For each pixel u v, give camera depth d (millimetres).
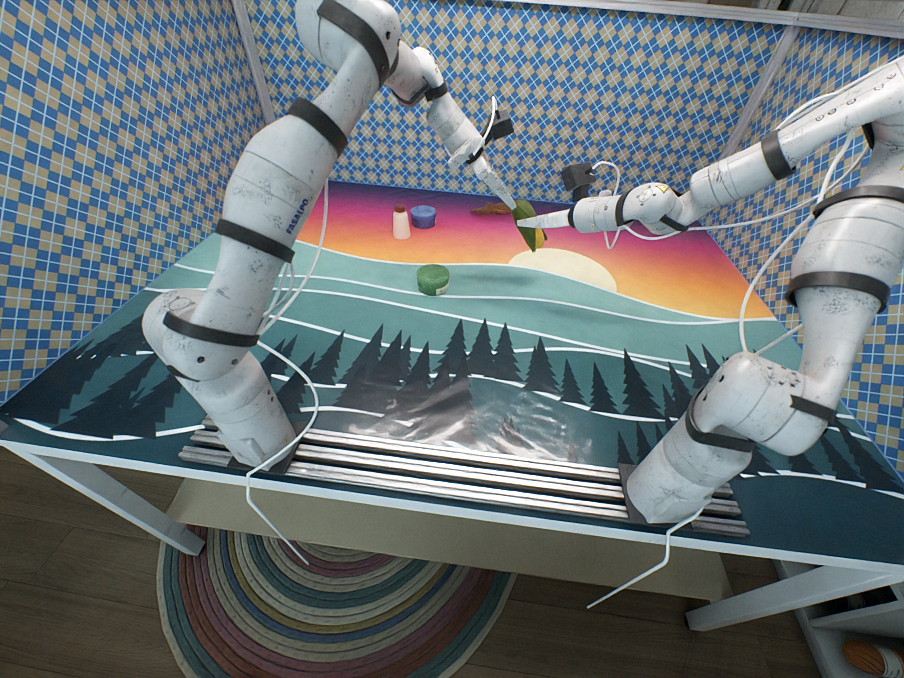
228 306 411
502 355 871
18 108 673
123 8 837
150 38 911
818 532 609
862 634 1123
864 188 402
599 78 1216
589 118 1301
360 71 412
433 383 799
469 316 969
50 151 732
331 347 861
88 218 820
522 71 1228
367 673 1056
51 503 1342
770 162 507
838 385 366
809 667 1112
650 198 620
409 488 610
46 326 763
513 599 1209
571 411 764
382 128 1405
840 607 1133
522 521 623
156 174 977
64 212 771
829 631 1126
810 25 982
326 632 1118
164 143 989
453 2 1124
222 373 442
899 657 1030
